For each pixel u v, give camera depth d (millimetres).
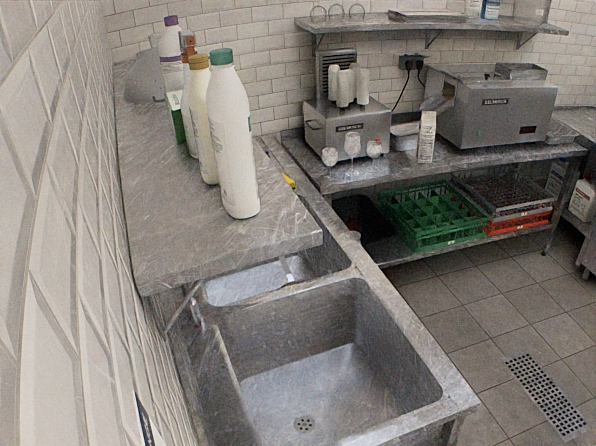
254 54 1924
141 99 1107
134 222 735
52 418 189
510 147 2468
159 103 1100
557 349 2701
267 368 1708
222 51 550
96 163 555
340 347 1810
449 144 2418
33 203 235
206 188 806
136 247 691
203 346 1360
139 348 535
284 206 773
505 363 2602
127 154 901
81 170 427
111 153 796
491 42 2384
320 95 2105
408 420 1250
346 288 1608
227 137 625
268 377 1703
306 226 738
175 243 699
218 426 1198
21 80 239
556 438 2324
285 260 1927
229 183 689
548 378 2558
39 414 174
